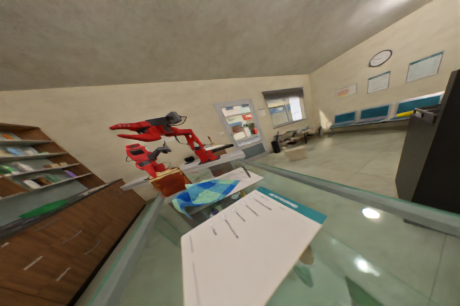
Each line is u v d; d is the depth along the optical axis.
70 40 0.953
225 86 2.337
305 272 0.287
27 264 0.700
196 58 1.538
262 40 1.533
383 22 1.850
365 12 1.528
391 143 1.929
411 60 2.012
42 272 0.729
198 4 0.942
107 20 0.888
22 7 0.713
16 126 1.208
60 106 1.447
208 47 1.408
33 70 1.117
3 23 0.758
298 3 1.160
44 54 1.005
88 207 1.184
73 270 0.846
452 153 0.474
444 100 0.435
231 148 2.698
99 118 1.623
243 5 1.041
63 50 1.013
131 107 1.753
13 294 0.614
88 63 1.197
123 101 1.699
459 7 1.547
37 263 0.732
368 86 2.566
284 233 0.149
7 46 0.882
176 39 1.194
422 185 0.587
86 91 1.519
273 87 2.889
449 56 1.755
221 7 1.009
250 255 0.134
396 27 1.962
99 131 1.650
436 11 1.666
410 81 2.121
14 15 0.737
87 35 0.950
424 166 0.546
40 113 1.390
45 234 0.830
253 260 0.128
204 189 0.318
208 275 0.125
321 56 2.456
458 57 1.710
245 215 0.198
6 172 1.058
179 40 1.214
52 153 1.361
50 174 1.390
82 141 1.594
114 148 1.761
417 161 0.624
